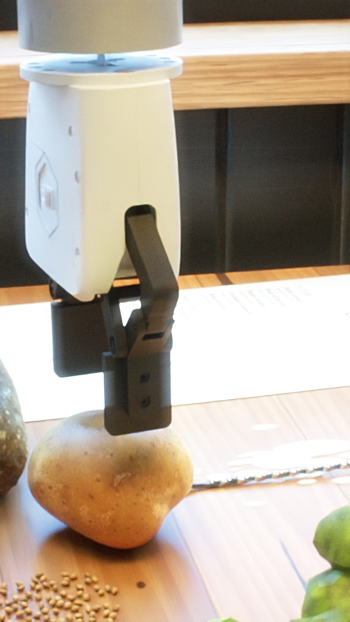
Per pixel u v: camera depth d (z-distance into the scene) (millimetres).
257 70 1165
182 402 922
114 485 718
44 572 724
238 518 778
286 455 849
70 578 716
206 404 922
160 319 660
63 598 700
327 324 1053
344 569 474
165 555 740
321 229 1252
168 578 718
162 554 741
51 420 899
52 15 655
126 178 661
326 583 475
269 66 1166
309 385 946
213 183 1221
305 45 1192
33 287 1137
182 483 739
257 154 1219
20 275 1212
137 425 703
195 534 761
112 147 656
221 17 1309
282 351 1003
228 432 882
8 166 1182
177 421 897
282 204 1238
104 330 774
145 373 691
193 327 1048
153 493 722
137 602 697
